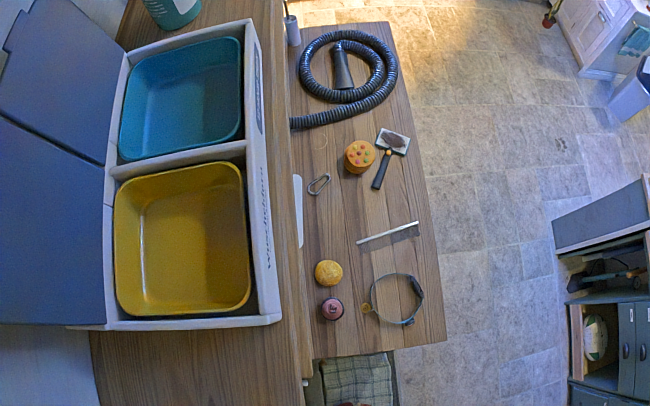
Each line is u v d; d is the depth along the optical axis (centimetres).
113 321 27.7
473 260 192.5
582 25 195.3
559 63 221.7
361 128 113.0
